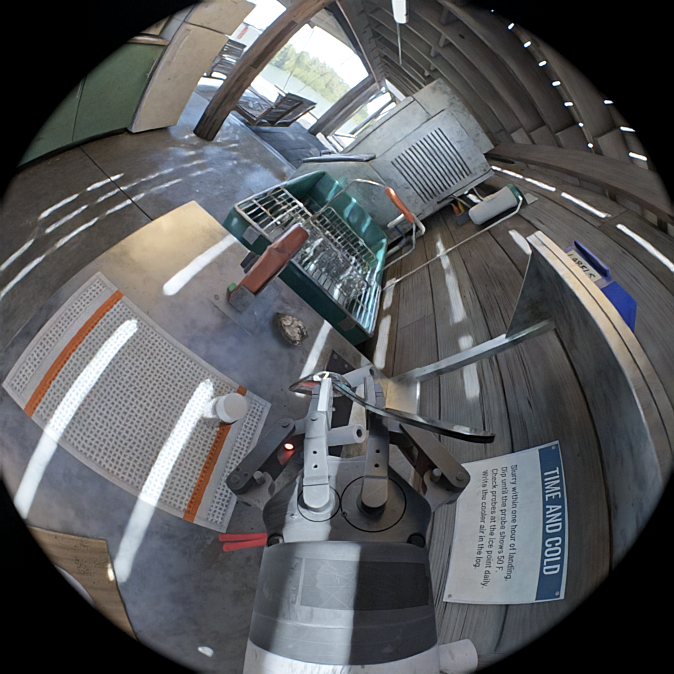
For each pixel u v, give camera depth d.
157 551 0.168
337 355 0.546
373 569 0.054
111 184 0.923
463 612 0.199
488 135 1.764
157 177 1.216
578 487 0.223
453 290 0.883
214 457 0.288
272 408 0.393
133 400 0.237
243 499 0.110
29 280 0.488
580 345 0.229
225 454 0.301
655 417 0.064
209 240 0.421
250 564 0.240
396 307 1.132
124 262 0.280
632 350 0.106
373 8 0.776
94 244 0.812
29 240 0.479
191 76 0.968
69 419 0.160
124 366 0.242
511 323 0.414
